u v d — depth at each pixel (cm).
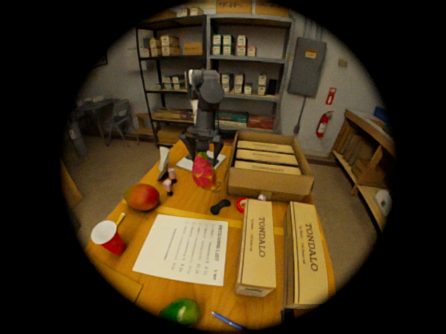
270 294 36.8
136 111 267.1
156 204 57.2
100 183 175.6
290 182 56.6
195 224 54.3
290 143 86.9
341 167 229.2
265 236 39.0
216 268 42.3
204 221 55.5
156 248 45.9
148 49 166.5
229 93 182.0
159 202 61.8
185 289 37.1
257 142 85.8
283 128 239.1
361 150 182.8
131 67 203.5
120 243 41.7
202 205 61.7
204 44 152.4
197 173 43.0
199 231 52.1
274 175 56.3
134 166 208.3
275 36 168.7
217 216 57.7
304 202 65.1
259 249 36.0
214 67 203.5
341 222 144.8
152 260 42.6
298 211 47.8
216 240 49.7
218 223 55.1
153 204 55.1
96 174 189.0
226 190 69.3
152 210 58.2
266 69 194.4
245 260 33.8
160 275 39.4
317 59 165.5
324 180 200.9
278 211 60.8
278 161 70.5
